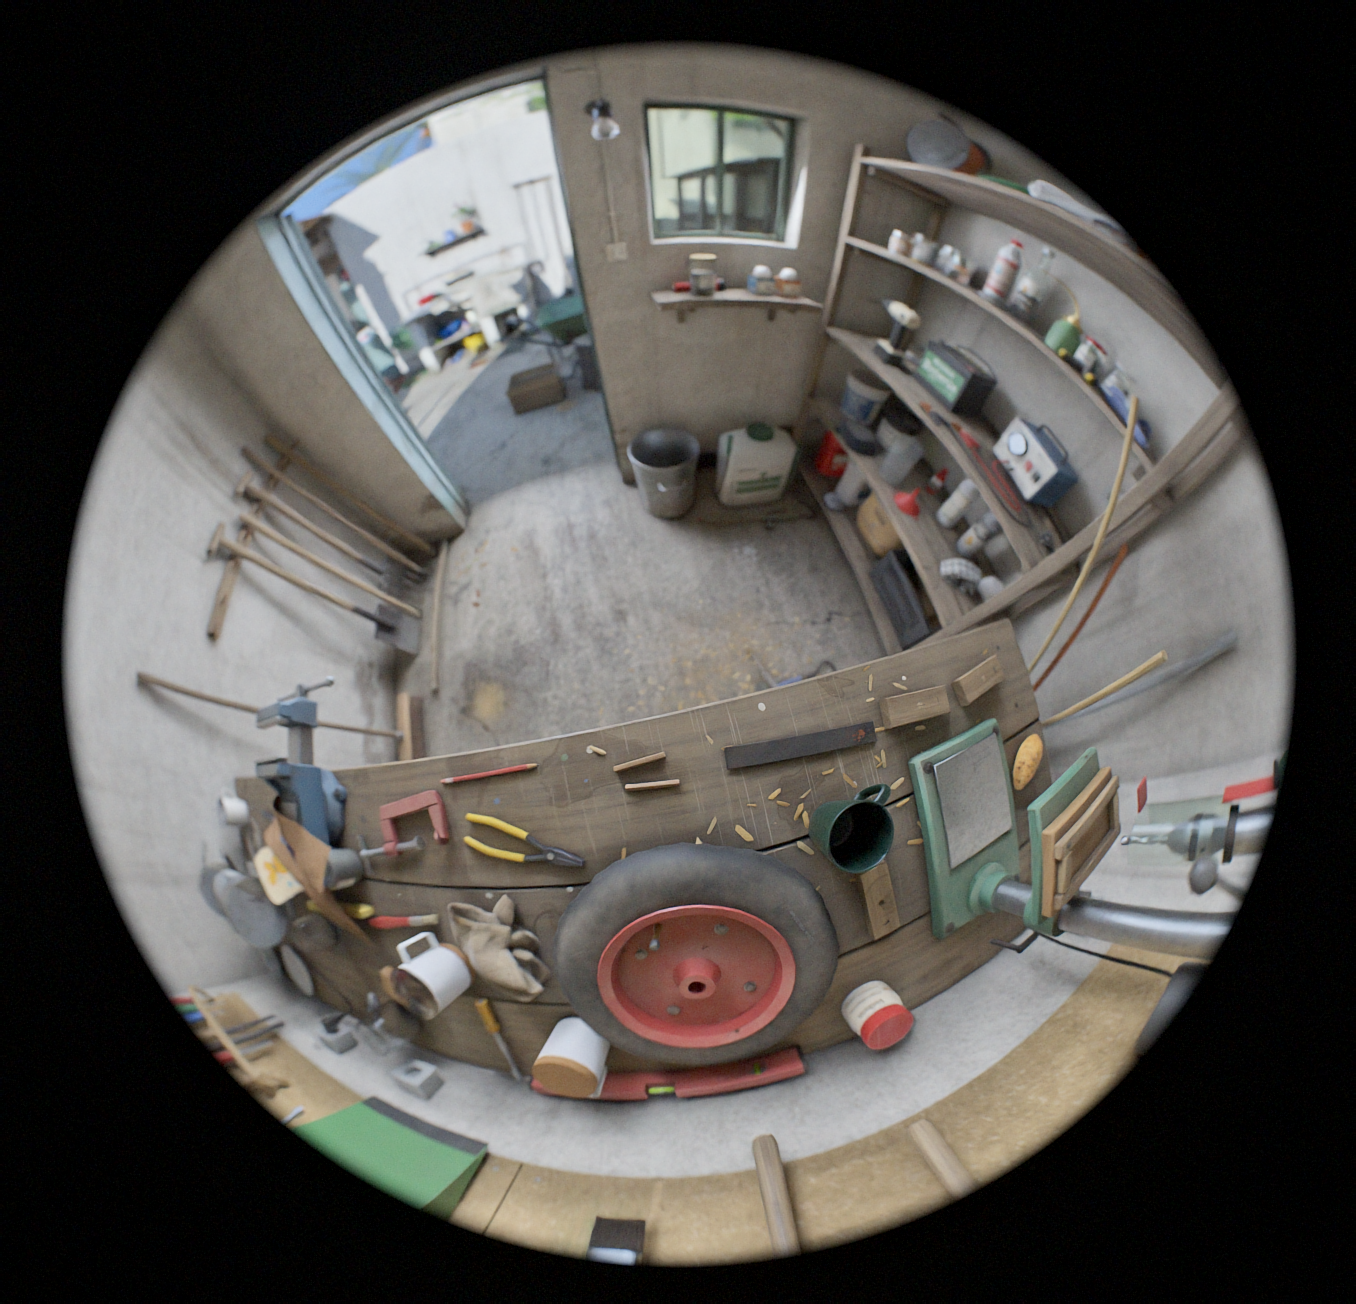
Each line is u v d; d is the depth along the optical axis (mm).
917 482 1077
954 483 1029
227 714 435
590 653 1420
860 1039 273
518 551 1596
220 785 342
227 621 467
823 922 307
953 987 286
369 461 997
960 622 824
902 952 330
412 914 360
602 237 523
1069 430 429
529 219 1376
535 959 337
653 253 614
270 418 492
